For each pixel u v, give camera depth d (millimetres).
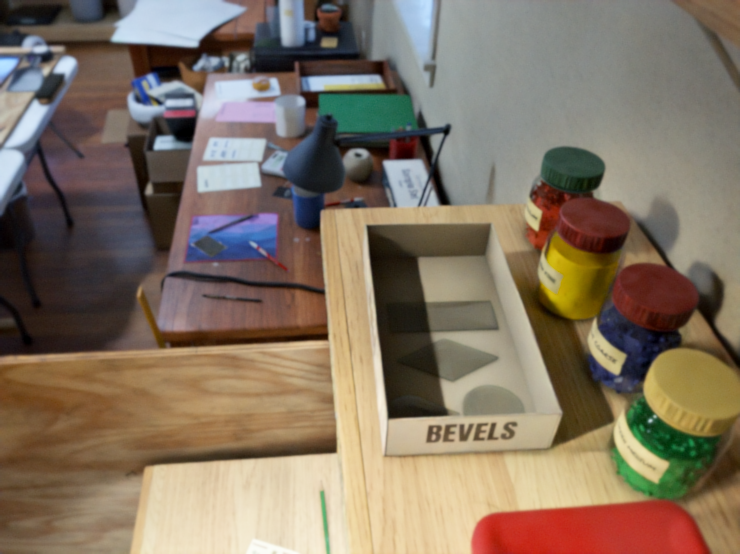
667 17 688
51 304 2493
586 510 372
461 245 665
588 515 370
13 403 897
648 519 370
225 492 987
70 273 2636
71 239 2808
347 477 474
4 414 913
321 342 882
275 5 5016
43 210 2966
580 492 471
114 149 3407
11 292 2537
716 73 611
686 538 361
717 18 282
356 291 631
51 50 2390
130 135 2757
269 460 1033
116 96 3889
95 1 4427
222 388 920
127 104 3811
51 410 917
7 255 2710
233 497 981
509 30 1201
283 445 1049
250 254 1556
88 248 2764
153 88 2830
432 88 1902
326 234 699
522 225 725
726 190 606
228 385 917
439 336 585
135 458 1033
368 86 2289
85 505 1130
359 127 1918
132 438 990
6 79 2252
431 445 483
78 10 4424
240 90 2249
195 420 972
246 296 1445
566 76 958
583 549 357
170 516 953
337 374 549
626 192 797
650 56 726
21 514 1133
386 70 2308
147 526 939
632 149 777
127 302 2518
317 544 929
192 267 1514
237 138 1990
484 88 1379
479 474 480
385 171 1761
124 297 2539
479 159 1443
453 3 1608
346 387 539
